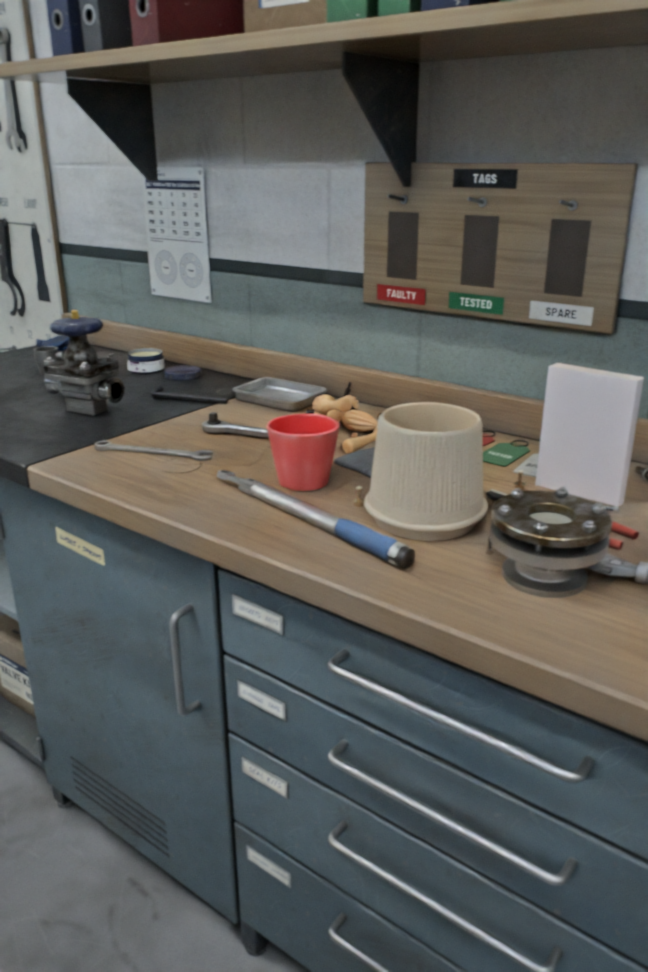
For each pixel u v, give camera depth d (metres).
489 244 1.364
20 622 1.566
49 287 2.190
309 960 1.296
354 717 1.046
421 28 1.025
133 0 1.327
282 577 0.985
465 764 0.941
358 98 1.248
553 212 1.280
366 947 1.184
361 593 0.915
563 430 1.155
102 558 1.299
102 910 1.542
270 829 1.245
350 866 1.145
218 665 1.195
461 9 0.986
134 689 1.371
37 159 2.047
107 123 1.686
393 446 1.009
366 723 1.035
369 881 1.129
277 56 1.265
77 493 1.219
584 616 0.868
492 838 0.952
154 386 1.735
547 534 0.865
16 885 1.596
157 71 1.487
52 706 1.597
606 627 0.848
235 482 1.194
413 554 0.961
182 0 1.334
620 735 0.799
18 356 1.998
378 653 0.972
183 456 1.328
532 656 0.799
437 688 0.930
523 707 0.860
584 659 0.794
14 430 1.460
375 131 1.305
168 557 1.184
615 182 1.209
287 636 1.070
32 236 2.164
